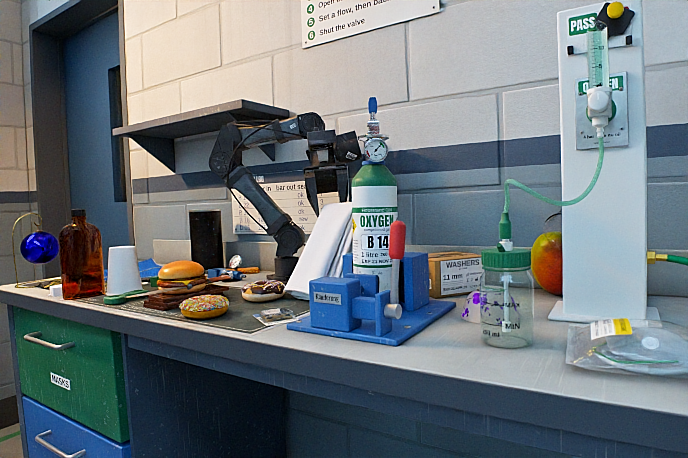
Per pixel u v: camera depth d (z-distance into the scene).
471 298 0.744
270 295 0.938
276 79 1.365
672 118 0.840
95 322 0.926
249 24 1.412
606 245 0.684
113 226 2.177
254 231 1.445
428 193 1.126
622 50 0.654
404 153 1.151
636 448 0.442
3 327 2.230
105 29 2.119
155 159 1.716
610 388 0.452
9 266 2.259
